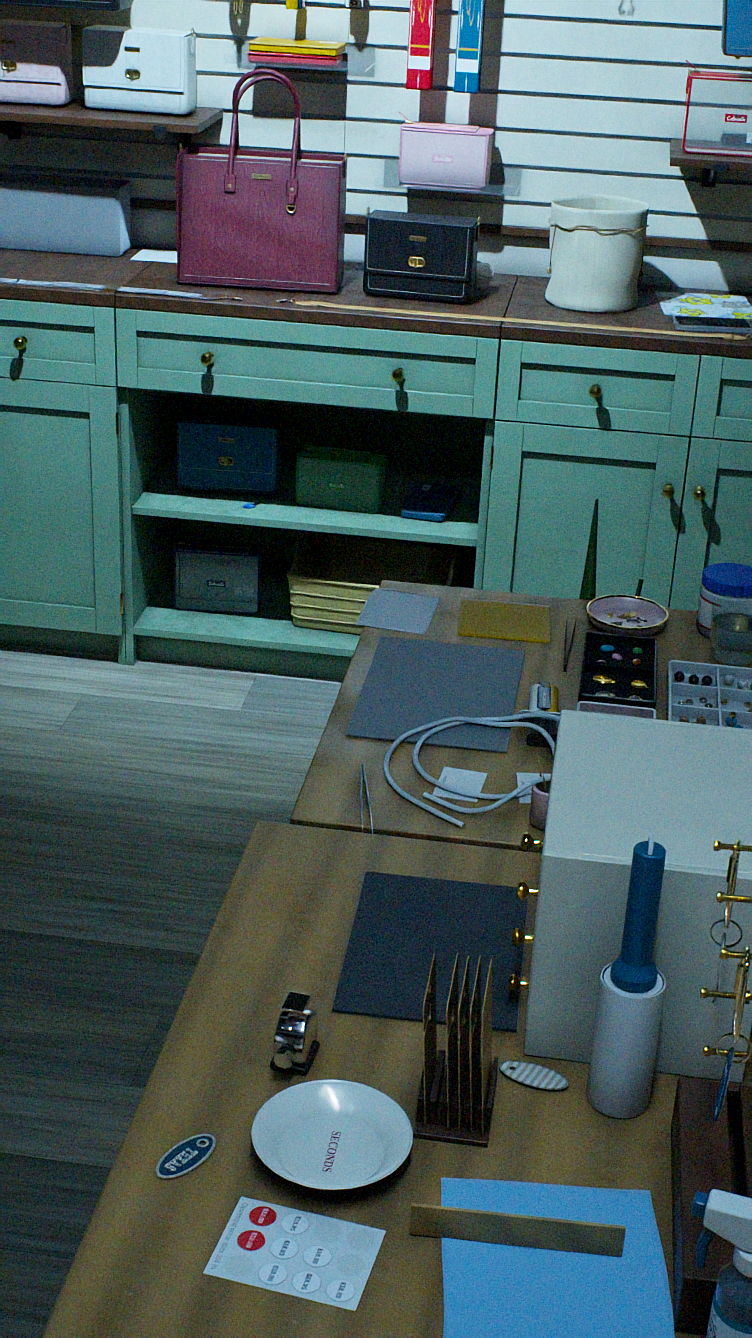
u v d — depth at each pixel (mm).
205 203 3642
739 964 1058
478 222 3599
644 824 1336
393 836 1661
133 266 3824
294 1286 1149
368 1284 1154
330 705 3861
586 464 3612
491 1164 1262
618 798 1370
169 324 3612
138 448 3842
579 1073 1357
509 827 1684
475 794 1727
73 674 3947
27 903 3123
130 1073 2717
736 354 3458
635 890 1239
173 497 3898
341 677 3973
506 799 1676
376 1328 1121
